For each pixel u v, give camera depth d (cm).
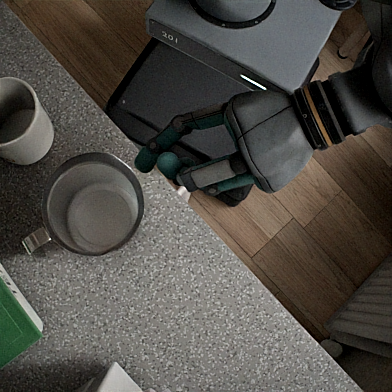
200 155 125.5
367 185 154.8
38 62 58.5
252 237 148.9
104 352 53.1
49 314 53.3
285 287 147.0
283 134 38.8
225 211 149.6
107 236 55.3
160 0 79.2
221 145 126.4
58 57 154.2
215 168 40.5
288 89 78.2
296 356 54.7
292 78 78.5
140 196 46.2
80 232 55.1
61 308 53.6
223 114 43.8
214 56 80.8
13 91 51.0
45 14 156.7
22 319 45.4
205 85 128.9
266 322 55.2
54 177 46.3
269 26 79.9
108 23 157.7
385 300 111.4
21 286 53.6
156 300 54.6
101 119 57.8
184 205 56.8
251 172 39.8
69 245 47.3
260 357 54.4
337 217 152.1
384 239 152.2
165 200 56.7
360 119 37.5
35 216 55.2
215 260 56.0
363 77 37.7
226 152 126.1
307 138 39.5
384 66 34.6
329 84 38.8
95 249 55.0
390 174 156.2
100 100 152.7
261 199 151.2
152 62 128.9
